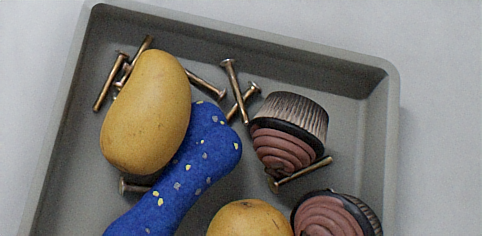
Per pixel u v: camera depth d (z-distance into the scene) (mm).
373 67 441
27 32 499
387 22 500
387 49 491
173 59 429
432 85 478
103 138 418
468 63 485
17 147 460
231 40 469
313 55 451
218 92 462
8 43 495
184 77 421
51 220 434
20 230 394
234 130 460
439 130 463
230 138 413
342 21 501
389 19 502
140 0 511
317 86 474
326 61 457
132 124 399
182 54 486
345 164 449
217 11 506
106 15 493
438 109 470
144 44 482
